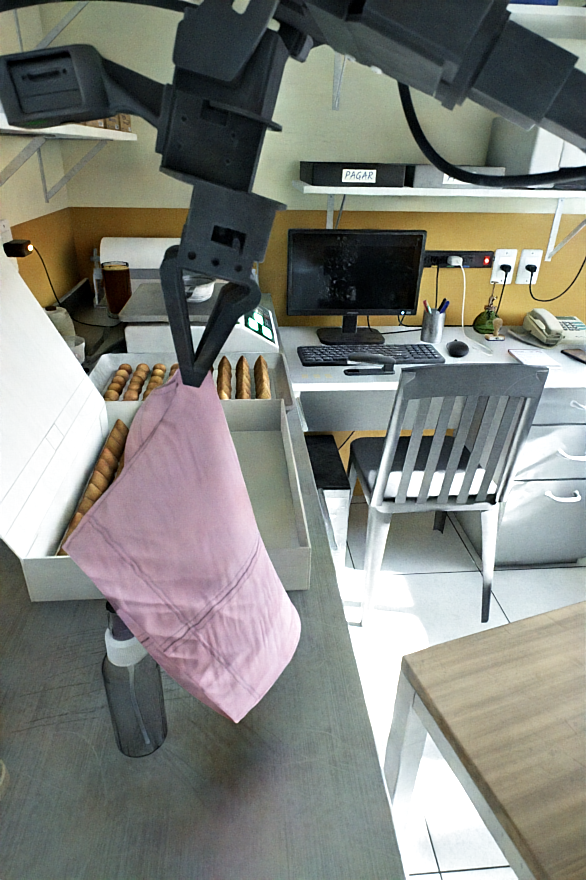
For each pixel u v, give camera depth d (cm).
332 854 39.2
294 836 40.2
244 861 38.7
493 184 27.7
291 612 45.6
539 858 37.9
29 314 80.2
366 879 37.9
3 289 76.1
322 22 24.5
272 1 23.6
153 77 162.8
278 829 40.6
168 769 44.3
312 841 39.9
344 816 41.5
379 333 188.8
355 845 39.8
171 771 44.2
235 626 39.2
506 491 159.1
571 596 187.0
